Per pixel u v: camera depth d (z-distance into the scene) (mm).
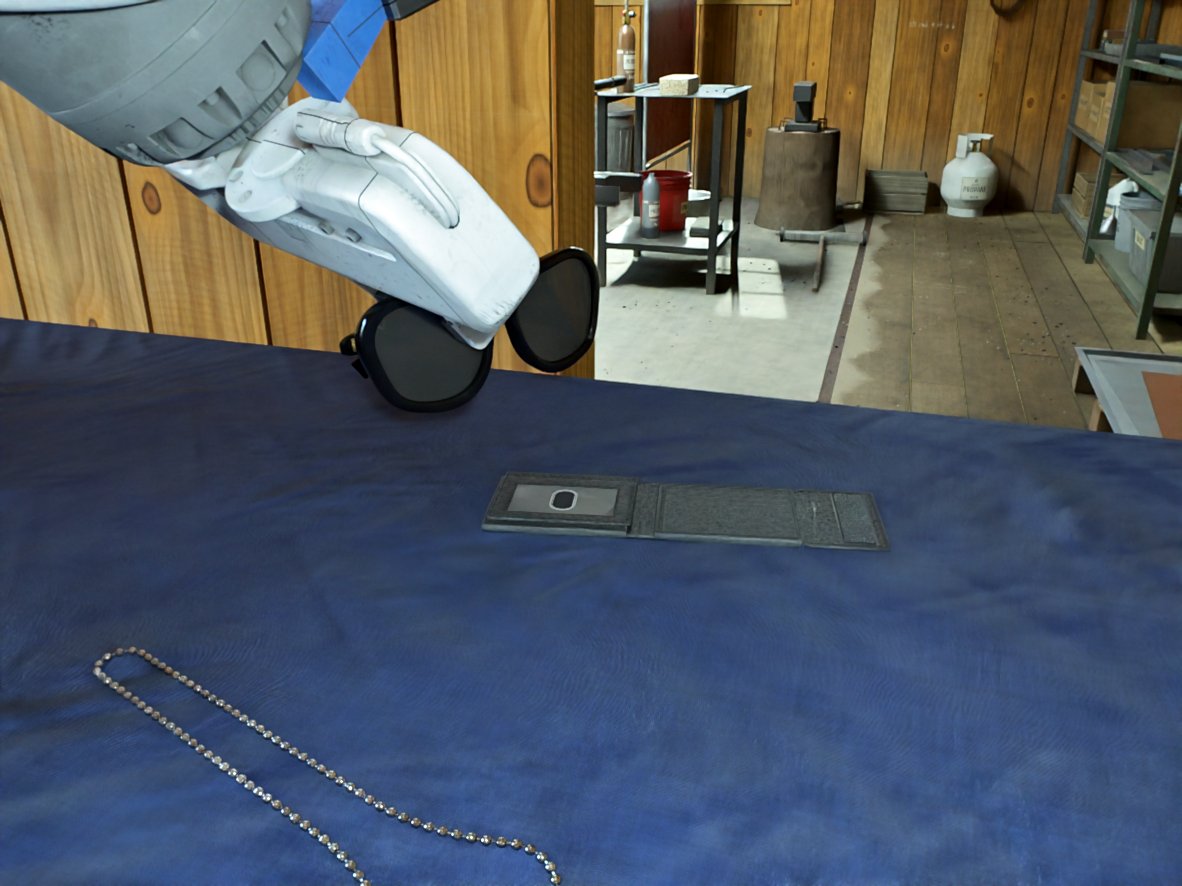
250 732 331
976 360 3438
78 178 1152
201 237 1133
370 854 283
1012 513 476
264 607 401
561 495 484
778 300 4164
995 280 4468
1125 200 4387
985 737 328
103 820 295
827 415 593
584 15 999
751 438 561
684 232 4477
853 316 3922
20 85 317
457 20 954
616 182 1525
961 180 5767
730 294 4256
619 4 6300
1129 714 339
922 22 5858
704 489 496
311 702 346
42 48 299
